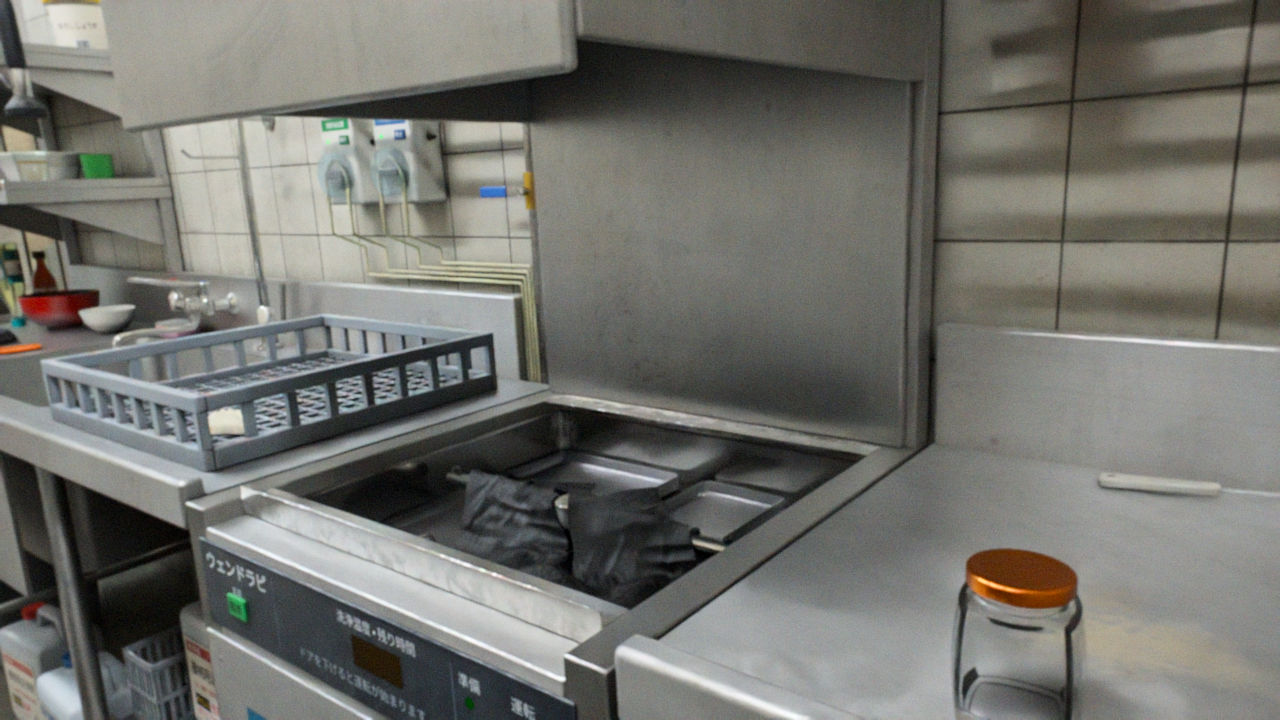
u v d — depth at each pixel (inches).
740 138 44.83
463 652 28.85
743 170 45.09
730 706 22.11
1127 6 35.97
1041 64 38.25
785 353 45.71
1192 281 36.44
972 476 38.68
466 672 28.74
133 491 43.73
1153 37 35.64
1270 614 26.48
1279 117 33.75
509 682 27.39
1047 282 39.81
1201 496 35.45
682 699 23.11
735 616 27.50
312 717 36.34
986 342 40.84
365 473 45.69
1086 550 31.06
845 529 33.66
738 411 48.31
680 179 47.62
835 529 33.70
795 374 45.59
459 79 23.79
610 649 25.94
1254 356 34.69
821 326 44.10
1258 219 34.73
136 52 34.55
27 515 65.52
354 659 33.10
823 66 31.53
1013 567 21.11
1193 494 35.00
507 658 27.53
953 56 40.39
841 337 43.54
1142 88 36.19
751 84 43.85
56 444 49.11
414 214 66.81
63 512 58.30
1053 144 38.56
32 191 80.52
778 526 34.22
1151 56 35.80
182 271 91.41
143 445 48.32
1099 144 37.50
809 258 43.76
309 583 34.54
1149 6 35.53
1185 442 36.71
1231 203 35.14
